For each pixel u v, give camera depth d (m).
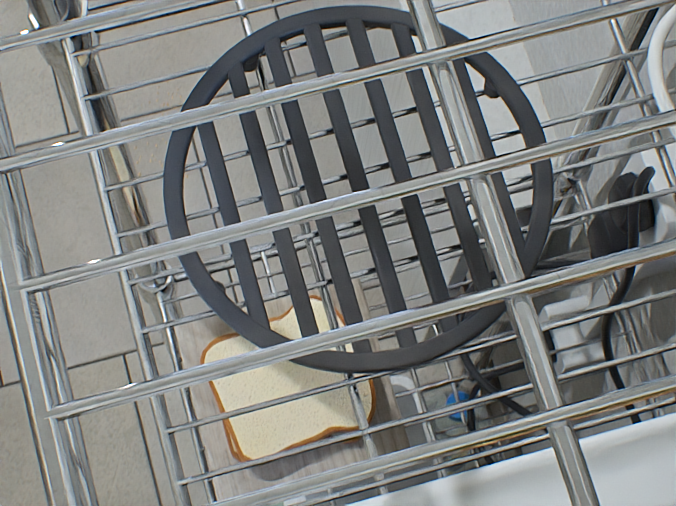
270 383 1.099
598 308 1.156
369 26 0.707
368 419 1.092
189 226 2.118
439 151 0.682
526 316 0.267
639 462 0.396
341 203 0.269
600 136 0.274
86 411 0.258
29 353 0.260
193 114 0.274
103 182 0.694
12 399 2.038
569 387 1.574
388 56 1.541
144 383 0.259
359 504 0.394
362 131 1.814
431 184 0.271
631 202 0.695
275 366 1.103
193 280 0.661
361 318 0.658
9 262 0.265
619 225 1.018
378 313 2.082
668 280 1.148
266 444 1.086
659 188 0.991
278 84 0.691
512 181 0.697
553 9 1.263
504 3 1.400
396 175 0.678
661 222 0.994
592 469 0.395
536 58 1.358
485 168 0.272
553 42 1.289
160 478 2.008
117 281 2.091
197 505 1.998
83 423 2.030
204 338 1.136
